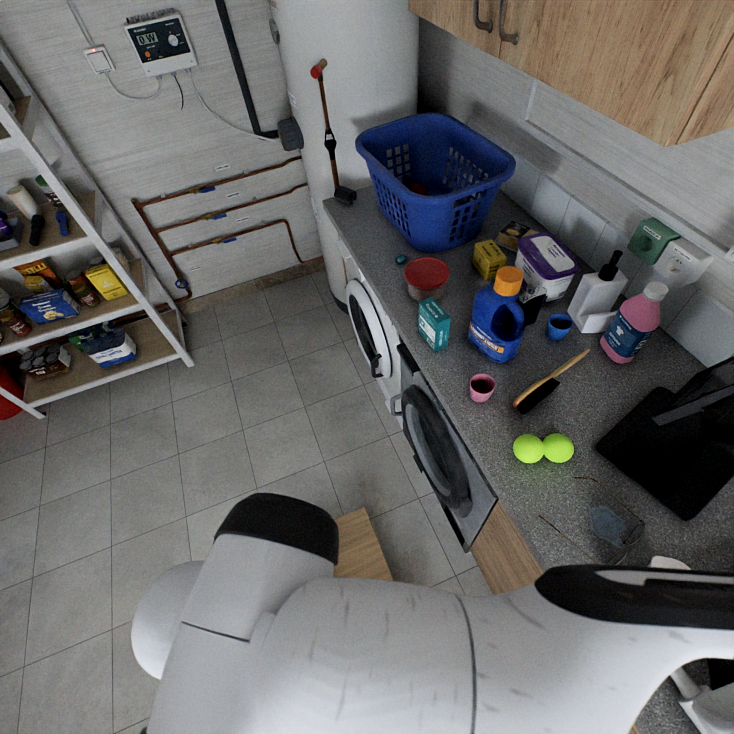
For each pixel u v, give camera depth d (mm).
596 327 1064
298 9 1271
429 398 1322
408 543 1667
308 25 1293
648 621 226
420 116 1403
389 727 196
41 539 1818
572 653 219
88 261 2120
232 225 2260
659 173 948
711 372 767
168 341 2283
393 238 1398
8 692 1494
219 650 264
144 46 1532
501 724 199
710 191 860
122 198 1954
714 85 544
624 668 216
